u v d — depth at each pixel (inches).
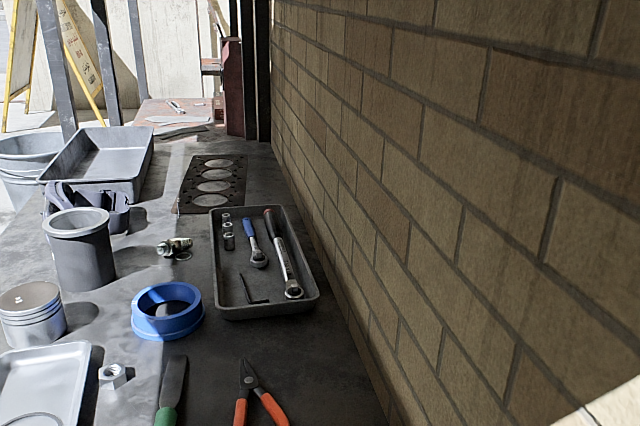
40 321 26.03
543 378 13.68
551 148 12.71
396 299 24.95
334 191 36.55
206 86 122.50
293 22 48.75
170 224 40.36
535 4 12.94
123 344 26.83
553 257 12.92
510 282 14.94
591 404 11.92
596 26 10.97
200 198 45.43
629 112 10.26
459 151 17.49
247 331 28.11
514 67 14.02
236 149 59.30
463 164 17.28
